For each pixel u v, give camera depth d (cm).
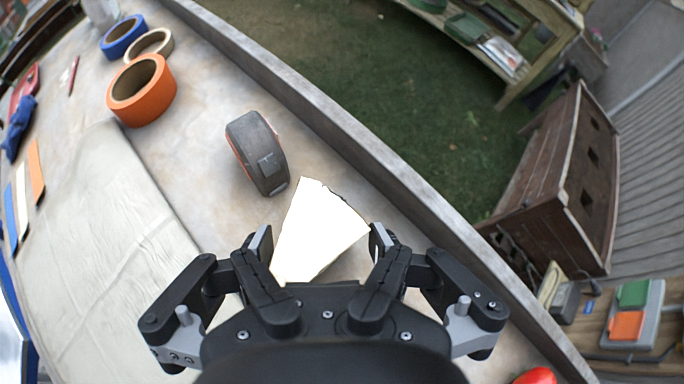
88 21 31.3
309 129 28.5
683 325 14.1
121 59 28.3
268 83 27.4
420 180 22.9
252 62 26.1
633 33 117.3
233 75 29.6
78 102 24.6
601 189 69.8
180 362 6.3
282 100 28.1
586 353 37.5
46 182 19.8
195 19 28.0
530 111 154.8
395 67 141.8
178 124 26.3
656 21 69.4
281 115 28.6
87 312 16.8
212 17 26.7
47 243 17.1
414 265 12.1
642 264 51.4
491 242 103.8
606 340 33.4
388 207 27.0
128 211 20.5
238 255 11.4
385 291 8.5
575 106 78.5
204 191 24.4
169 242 21.2
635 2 98.4
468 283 9.5
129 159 22.4
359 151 24.1
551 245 69.1
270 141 20.3
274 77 25.2
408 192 23.0
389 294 8.0
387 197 26.8
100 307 17.5
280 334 6.6
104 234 19.5
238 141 19.3
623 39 140.0
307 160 27.3
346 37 145.6
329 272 24.0
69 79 25.5
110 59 27.5
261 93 29.2
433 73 145.4
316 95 24.2
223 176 25.3
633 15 114.7
